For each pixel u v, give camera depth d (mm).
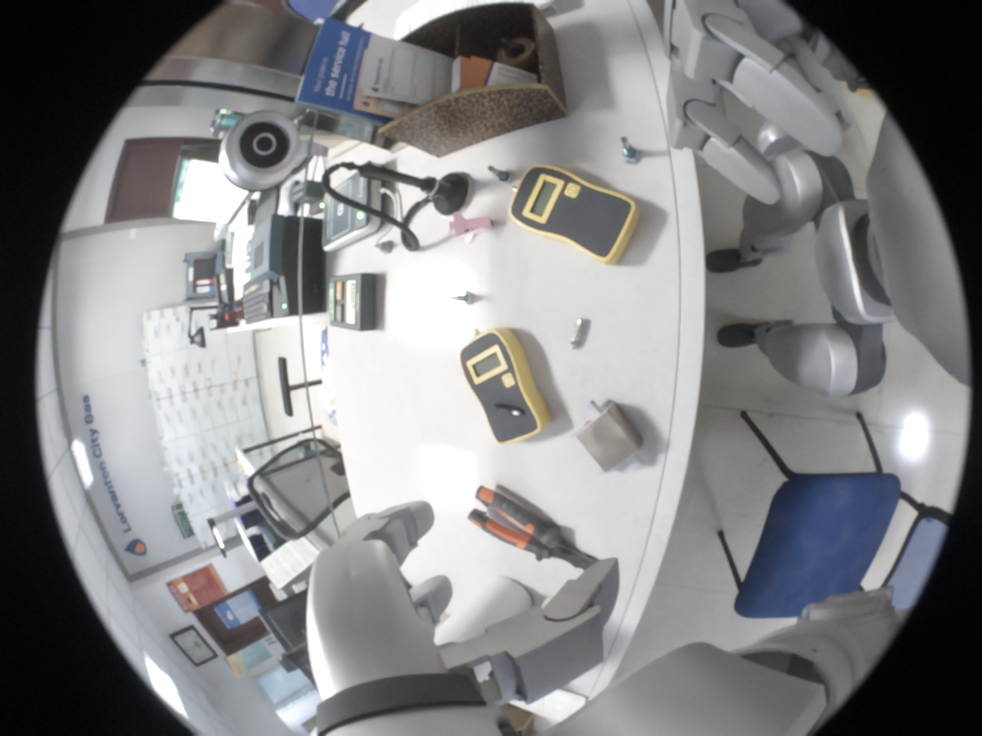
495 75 243
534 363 350
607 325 301
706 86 85
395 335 457
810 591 412
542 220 285
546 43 218
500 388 344
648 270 270
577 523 357
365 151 435
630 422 302
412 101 265
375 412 518
